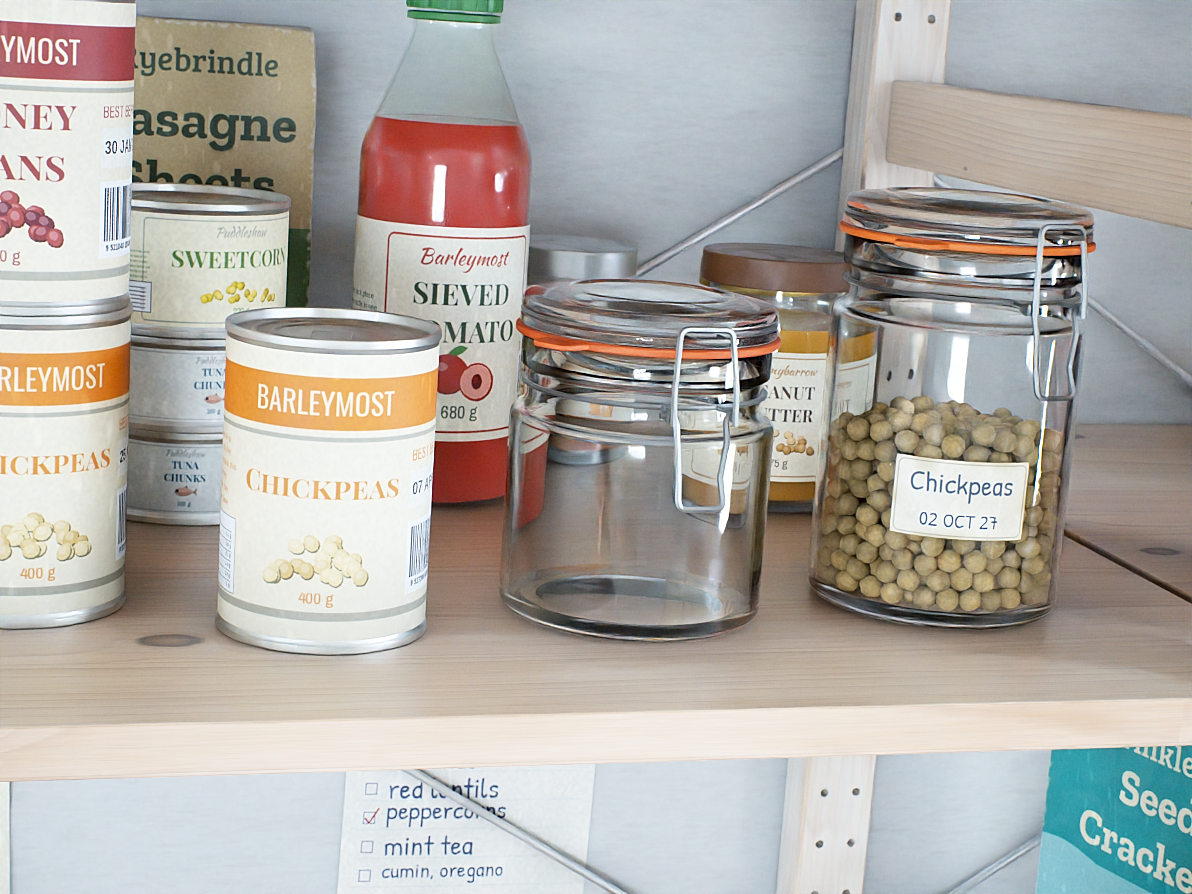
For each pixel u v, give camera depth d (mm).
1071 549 961
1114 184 934
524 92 1165
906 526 808
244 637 740
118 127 728
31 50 699
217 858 1212
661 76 1183
